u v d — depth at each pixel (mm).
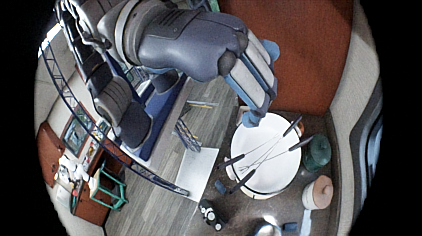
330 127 254
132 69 2169
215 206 333
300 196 221
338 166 149
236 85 59
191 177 1152
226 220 278
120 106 250
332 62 193
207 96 2334
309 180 233
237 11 304
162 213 1064
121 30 53
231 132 525
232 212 298
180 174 1219
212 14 62
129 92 292
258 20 290
